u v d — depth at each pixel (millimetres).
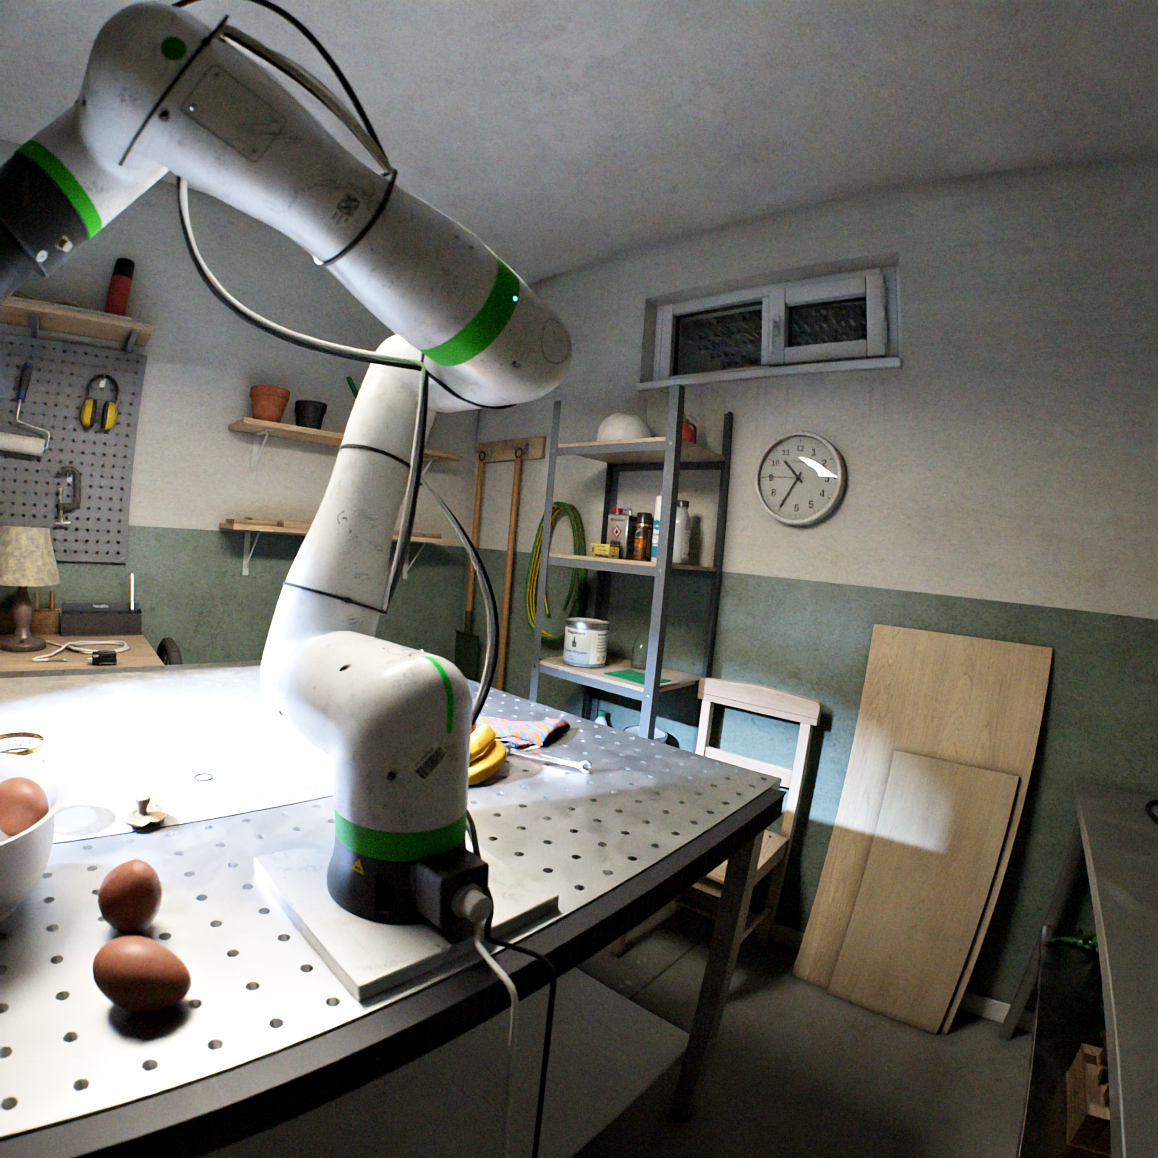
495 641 720
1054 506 1255
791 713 1695
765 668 1848
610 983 1529
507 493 2723
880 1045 1211
